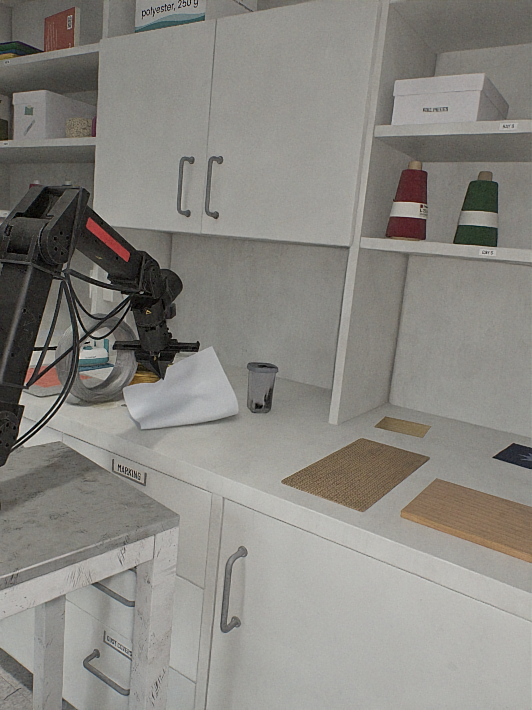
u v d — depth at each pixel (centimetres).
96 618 115.4
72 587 67.3
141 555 74.2
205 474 93.6
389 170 124.2
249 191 130.0
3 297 74.3
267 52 123.8
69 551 66.3
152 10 148.9
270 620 89.7
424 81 109.7
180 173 135.7
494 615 69.8
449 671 73.8
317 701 86.1
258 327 169.9
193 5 140.7
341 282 153.2
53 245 74.9
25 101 179.1
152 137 145.0
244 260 170.4
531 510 87.2
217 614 96.0
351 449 109.7
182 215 141.9
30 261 73.4
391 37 113.3
